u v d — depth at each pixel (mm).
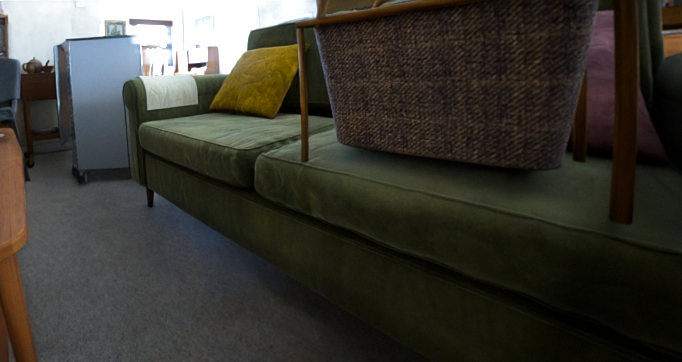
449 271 346
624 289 201
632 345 213
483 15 305
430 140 376
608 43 421
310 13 4639
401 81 397
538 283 249
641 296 194
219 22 6708
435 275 352
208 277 795
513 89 293
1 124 2007
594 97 388
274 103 1029
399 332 394
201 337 584
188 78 1353
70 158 2231
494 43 301
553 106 270
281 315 626
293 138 770
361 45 437
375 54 422
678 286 178
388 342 515
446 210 326
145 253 939
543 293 246
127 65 1668
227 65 5598
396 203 378
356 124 466
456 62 336
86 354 548
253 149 692
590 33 249
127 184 1632
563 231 241
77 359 535
